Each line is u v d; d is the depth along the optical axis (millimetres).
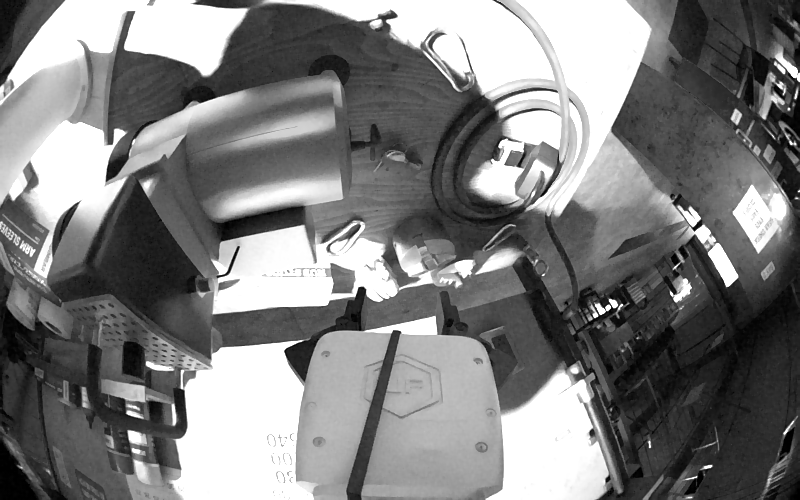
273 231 216
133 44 95
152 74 139
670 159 973
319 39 205
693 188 857
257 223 220
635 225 3550
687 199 911
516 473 360
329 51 220
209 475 244
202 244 169
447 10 211
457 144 371
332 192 208
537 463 373
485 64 278
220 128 146
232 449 305
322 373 119
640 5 709
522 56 275
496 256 676
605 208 2616
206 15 128
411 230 455
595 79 318
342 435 87
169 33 117
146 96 153
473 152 391
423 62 261
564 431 422
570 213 2415
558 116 371
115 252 64
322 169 184
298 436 85
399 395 112
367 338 146
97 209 61
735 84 1224
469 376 125
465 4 208
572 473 347
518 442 409
